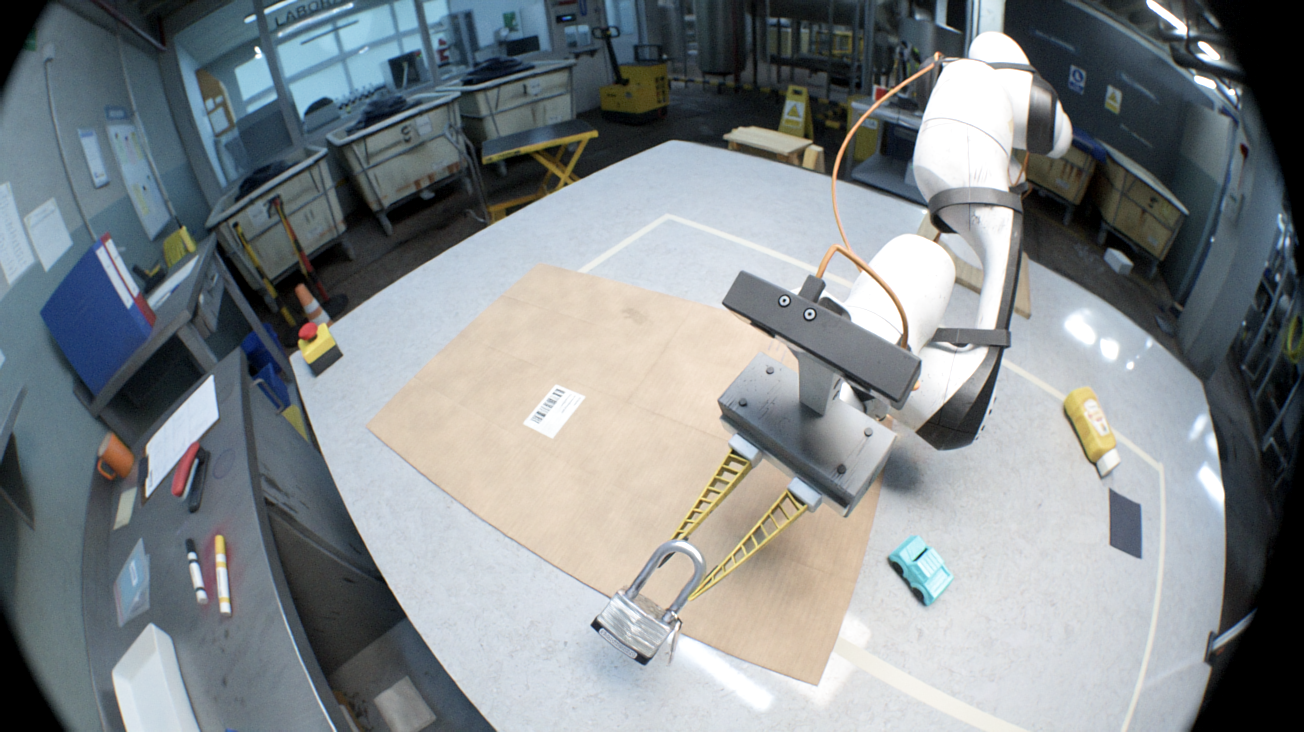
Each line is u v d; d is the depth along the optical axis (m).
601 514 0.444
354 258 2.974
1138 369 0.426
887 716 0.243
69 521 0.224
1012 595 0.284
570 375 0.597
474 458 0.510
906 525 0.383
